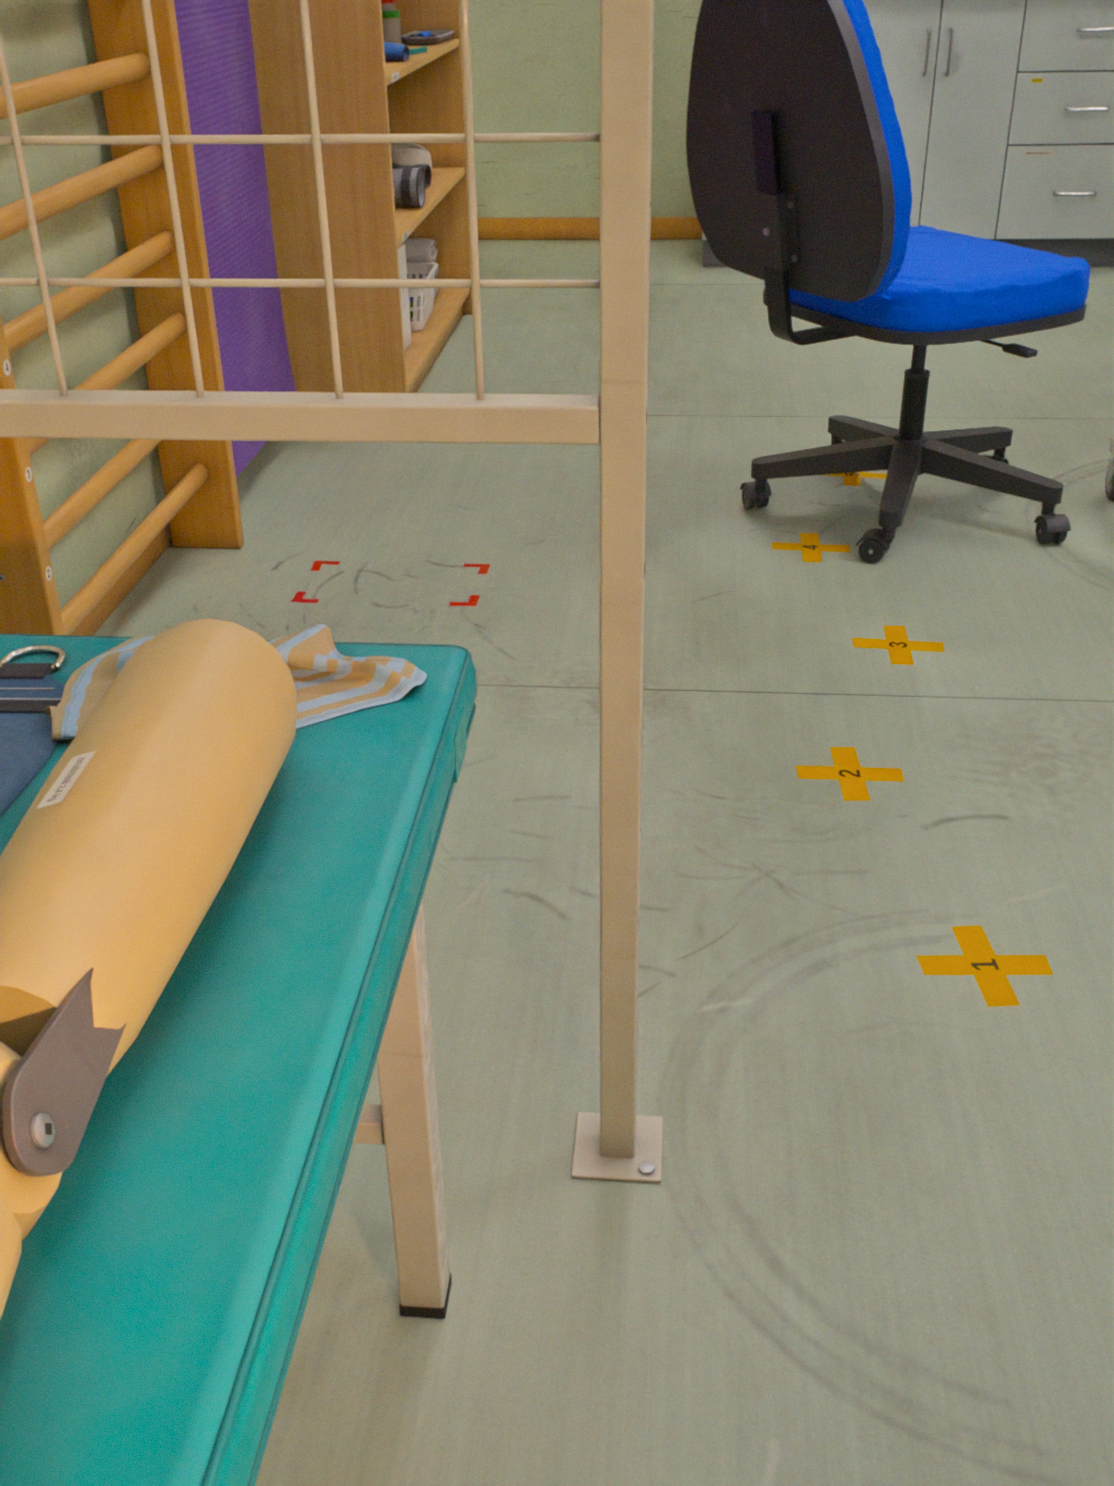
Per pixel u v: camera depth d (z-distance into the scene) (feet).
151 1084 2.257
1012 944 5.813
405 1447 3.951
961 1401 4.042
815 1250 4.503
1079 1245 4.504
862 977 5.650
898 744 7.224
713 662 8.055
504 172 18.382
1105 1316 4.277
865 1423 3.988
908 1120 4.979
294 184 11.048
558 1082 5.171
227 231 9.780
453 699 3.381
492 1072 5.222
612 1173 4.771
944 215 16.378
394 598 8.897
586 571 9.210
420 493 10.521
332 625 8.572
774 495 10.348
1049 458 10.925
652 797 6.832
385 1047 3.807
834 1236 4.550
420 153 13.873
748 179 8.658
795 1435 3.961
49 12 7.783
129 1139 2.156
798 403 12.275
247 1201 2.047
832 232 8.191
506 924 5.989
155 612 8.780
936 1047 5.295
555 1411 4.036
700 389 12.693
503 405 3.622
